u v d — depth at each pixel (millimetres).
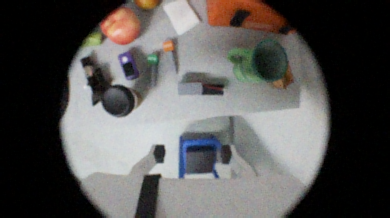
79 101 293
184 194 85
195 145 1174
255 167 898
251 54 227
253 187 88
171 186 90
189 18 275
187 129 1286
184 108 335
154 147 135
